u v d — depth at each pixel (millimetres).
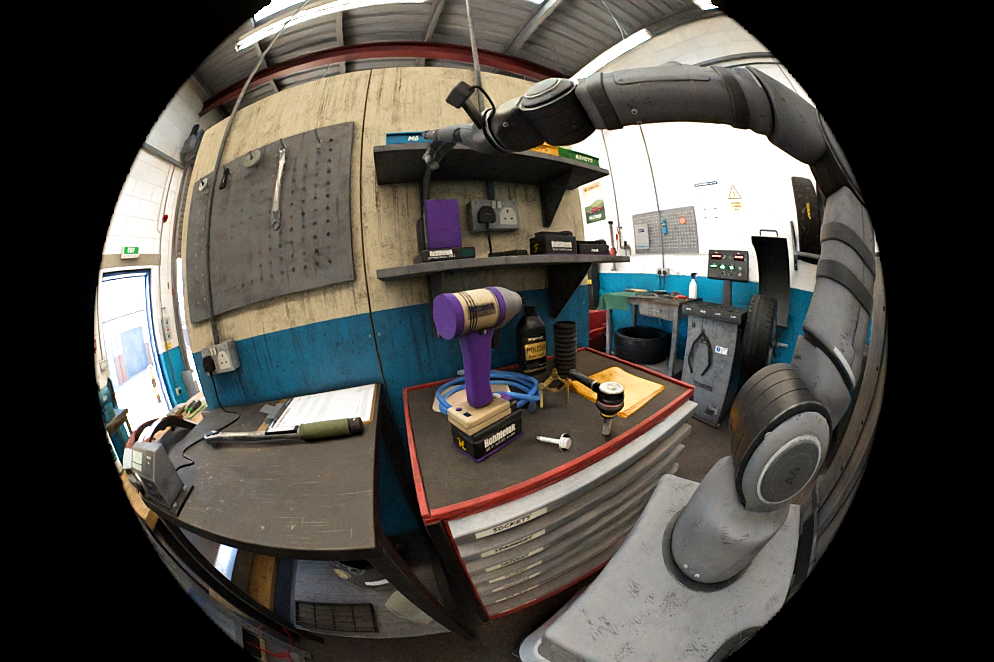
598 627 96
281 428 368
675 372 2007
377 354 671
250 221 426
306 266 547
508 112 182
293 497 241
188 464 174
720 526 100
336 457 351
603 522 405
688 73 63
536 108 157
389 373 693
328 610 345
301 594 361
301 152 439
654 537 181
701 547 109
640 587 126
